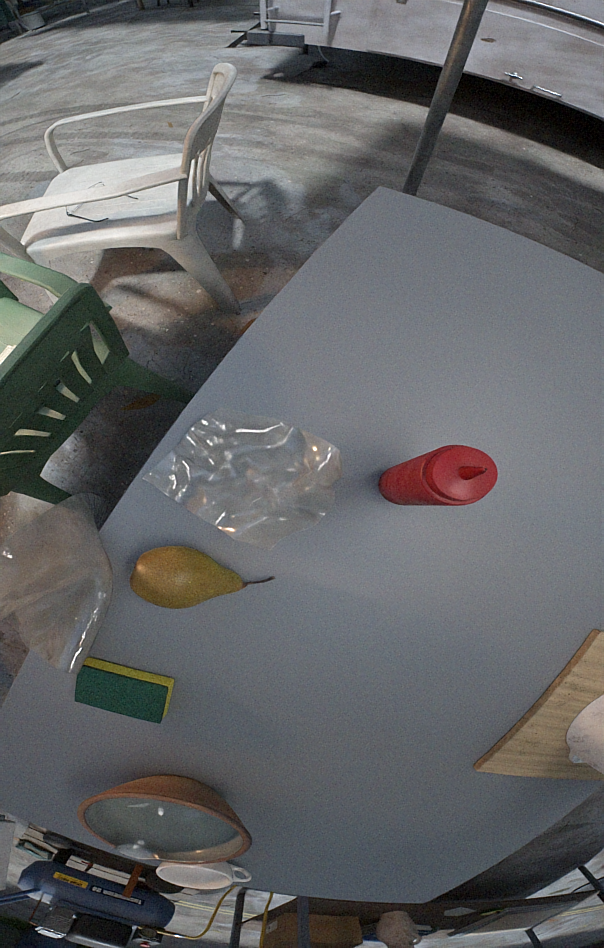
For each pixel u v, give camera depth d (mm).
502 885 878
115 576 452
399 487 378
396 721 423
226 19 1966
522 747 395
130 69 1708
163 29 1926
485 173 1475
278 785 403
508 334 503
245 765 409
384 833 381
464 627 444
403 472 364
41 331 439
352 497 469
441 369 493
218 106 559
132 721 419
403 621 446
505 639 441
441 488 295
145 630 442
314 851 373
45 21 2318
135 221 906
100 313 600
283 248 1378
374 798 398
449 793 397
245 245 1380
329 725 422
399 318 504
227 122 1532
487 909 628
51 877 586
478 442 479
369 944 731
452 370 493
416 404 486
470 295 511
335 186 1438
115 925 418
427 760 410
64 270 1367
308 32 1083
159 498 467
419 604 449
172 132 1519
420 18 826
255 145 1490
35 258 946
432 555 458
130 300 1342
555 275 521
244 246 1379
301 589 452
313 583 453
